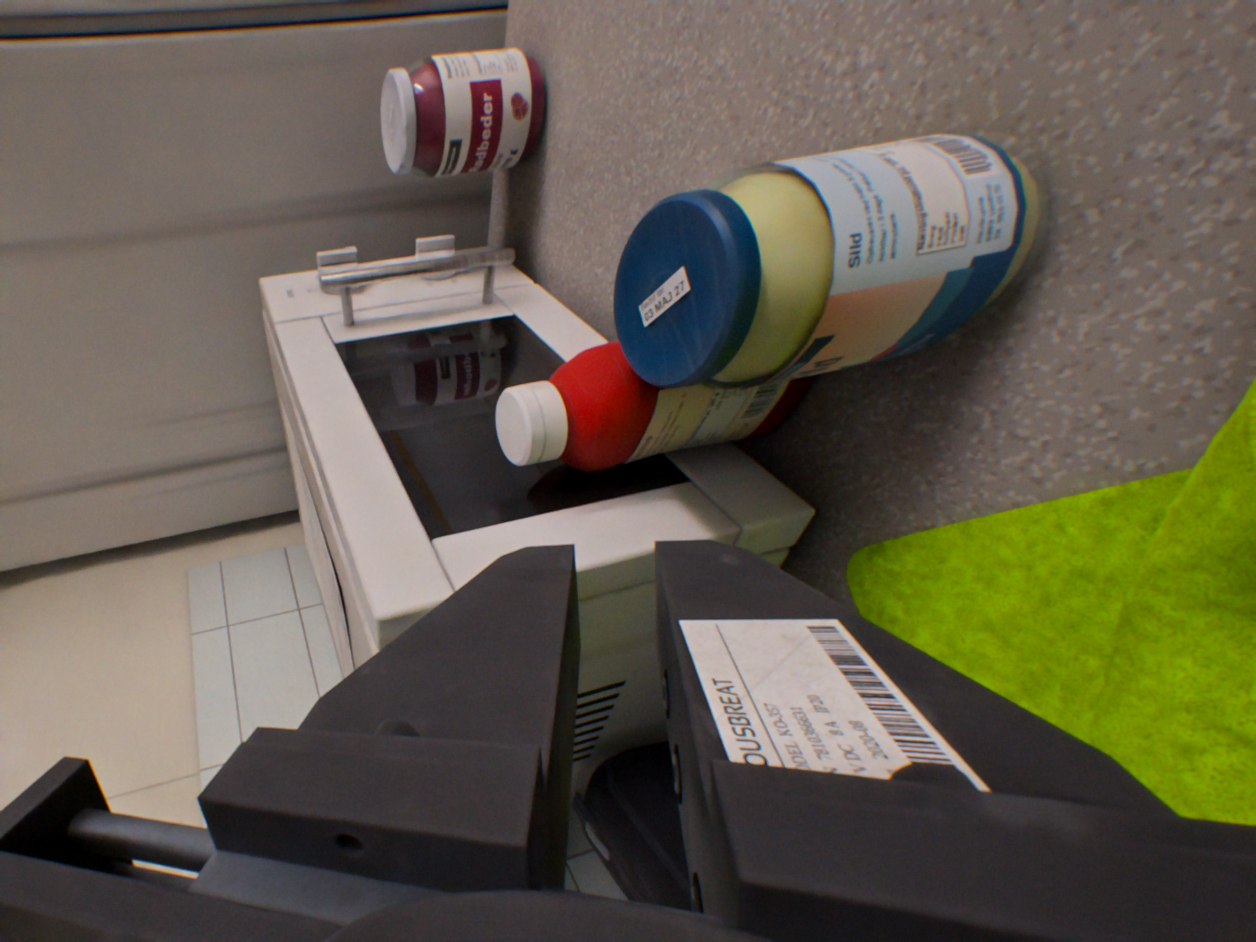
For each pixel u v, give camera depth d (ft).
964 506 0.885
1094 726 0.768
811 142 0.986
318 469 1.303
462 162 1.708
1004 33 0.750
